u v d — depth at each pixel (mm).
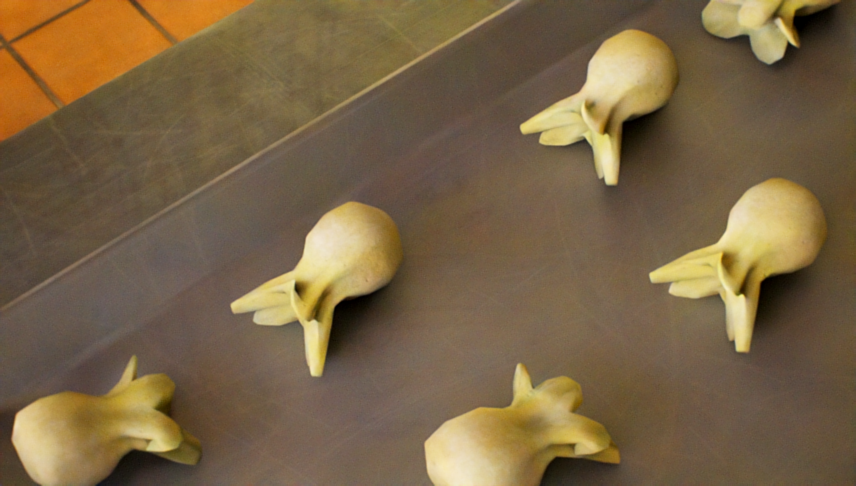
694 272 613
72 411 587
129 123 717
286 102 714
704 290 618
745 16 690
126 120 719
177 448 594
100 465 585
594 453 572
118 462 592
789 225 604
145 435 588
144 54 2149
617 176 653
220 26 751
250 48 739
